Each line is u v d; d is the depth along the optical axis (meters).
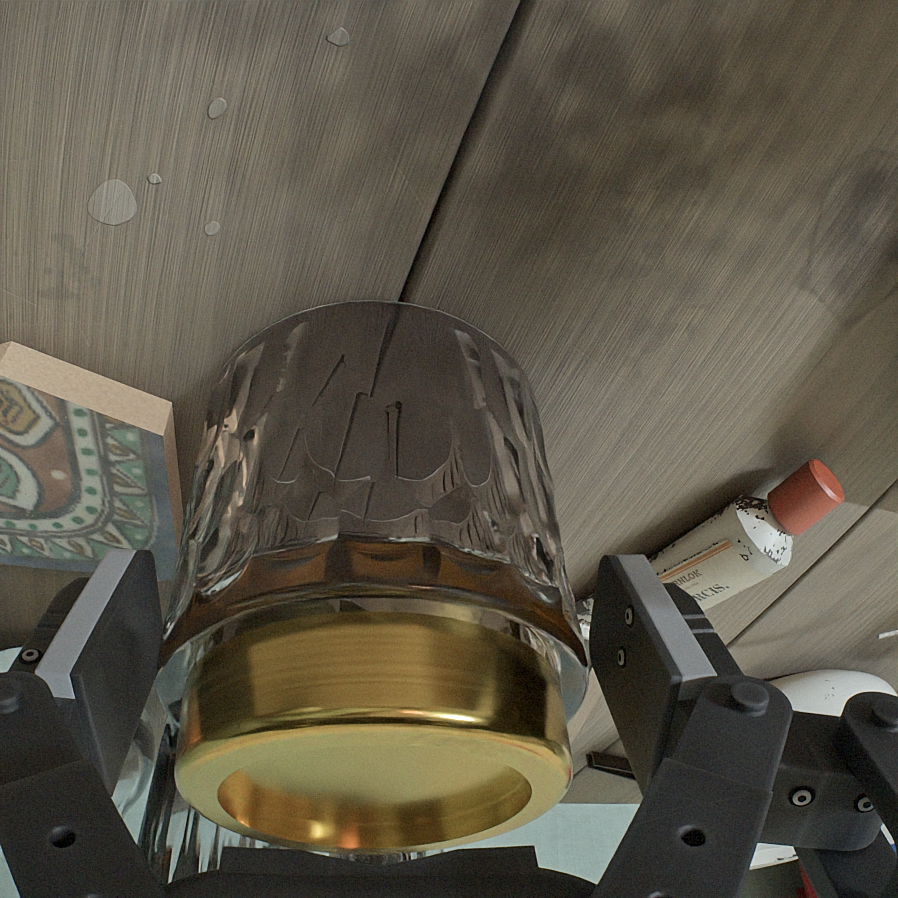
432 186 0.144
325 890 0.065
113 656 0.104
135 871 0.058
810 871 0.091
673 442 0.200
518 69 0.128
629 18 0.122
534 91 0.132
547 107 0.134
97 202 0.139
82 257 0.147
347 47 0.123
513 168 0.143
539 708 0.118
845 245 0.159
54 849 0.058
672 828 0.067
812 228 0.155
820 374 0.186
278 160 0.137
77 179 0.135
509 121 0.136
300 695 0.106
